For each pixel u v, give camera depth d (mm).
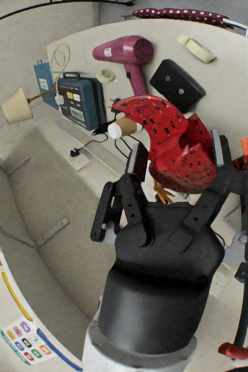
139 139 501
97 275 428
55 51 453
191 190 167
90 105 462
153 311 53
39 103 1232
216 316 316
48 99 1018
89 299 376
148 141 473
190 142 132
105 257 466
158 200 338
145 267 89
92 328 69
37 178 654
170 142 124
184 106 269
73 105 501
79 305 359
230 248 70
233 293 359
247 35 100
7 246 270
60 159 727
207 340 256
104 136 670
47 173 672
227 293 365
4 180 559
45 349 211
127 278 71
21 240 363
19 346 173
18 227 424
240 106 197
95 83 410
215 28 112
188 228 79
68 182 642
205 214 78
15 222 424
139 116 107
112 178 658
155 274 82
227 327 273
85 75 462
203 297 58
